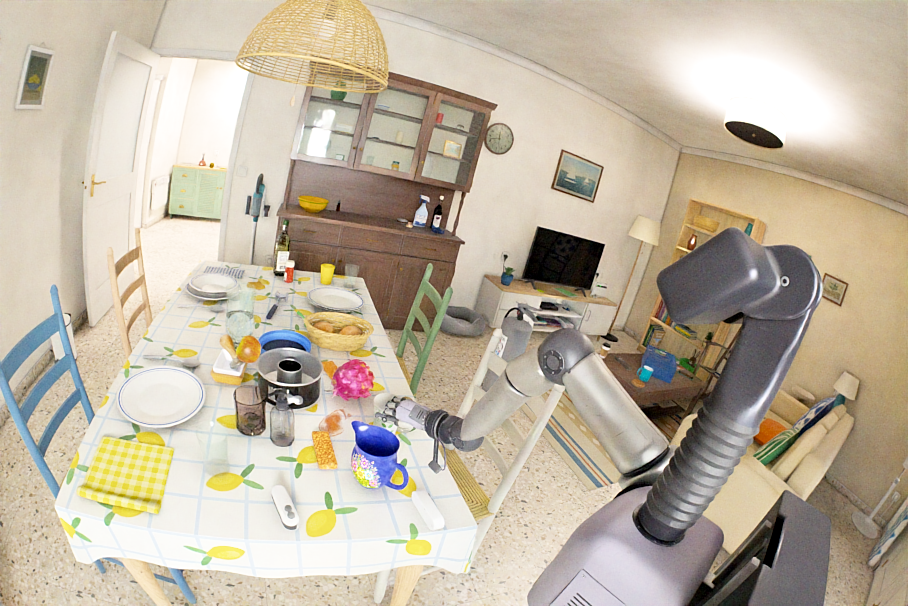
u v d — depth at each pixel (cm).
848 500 194.6
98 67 129.4
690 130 350.5
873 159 156.5
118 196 200.9
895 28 48.6
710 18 136.0
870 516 155.2
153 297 251.0
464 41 294.2
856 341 225.4
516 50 300.2
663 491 31.2
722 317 27.5
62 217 139.1
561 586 33.6
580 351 54.9
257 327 124.7
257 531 55.1
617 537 31.2
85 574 58.6
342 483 74.6
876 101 101.0
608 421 50.5
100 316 193.2
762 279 20.7
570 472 208.9
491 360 130.1
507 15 227.9
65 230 145.3
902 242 180.1
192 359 93.4
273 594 95.5
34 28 54.6
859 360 219.9
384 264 303.4
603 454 231.5
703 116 290.2
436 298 173.2
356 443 71.8
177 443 65.3
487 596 120.8
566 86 346.9
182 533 46.8
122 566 65.2
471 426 70.3
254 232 287.4
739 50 151.3
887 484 161.3
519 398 63.3
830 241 256.8
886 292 197.7
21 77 61.8
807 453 124.1
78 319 172.2
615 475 211.9
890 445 170.5
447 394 260.3
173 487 54.7
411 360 291.9
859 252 226.1
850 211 233.5
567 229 415.5
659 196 452.1
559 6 192.0
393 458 73.7
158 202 411.7
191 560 49.1
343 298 168.3
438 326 163.0
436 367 292.1
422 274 319.5
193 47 208.5
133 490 48.3
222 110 465.2
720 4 119.1
